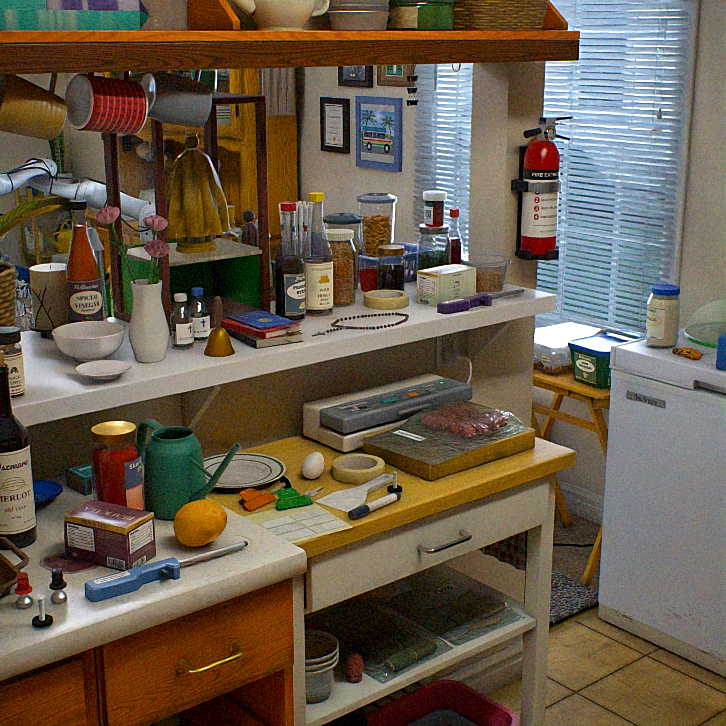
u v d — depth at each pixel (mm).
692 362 3140
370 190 4915
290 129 5163
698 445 3138
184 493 1977
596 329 4113
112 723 1732
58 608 1688
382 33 2228
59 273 2330
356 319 2515
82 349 2142
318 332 2395
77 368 2085
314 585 2041
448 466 2276
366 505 2099
